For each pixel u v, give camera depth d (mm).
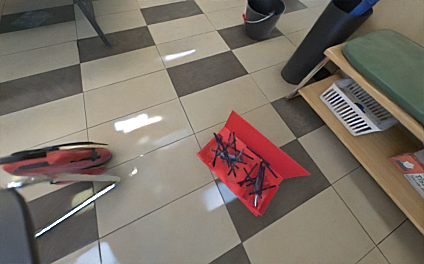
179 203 695
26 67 1012
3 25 1191
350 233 676
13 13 1267
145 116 891
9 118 841
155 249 616
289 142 863
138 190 711
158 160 779
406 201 604
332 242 658
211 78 1052
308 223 686
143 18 1329
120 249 611
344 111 786
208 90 1003
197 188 728
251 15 1109
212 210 689
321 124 928
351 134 730
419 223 570
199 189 726
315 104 801
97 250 605
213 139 808
